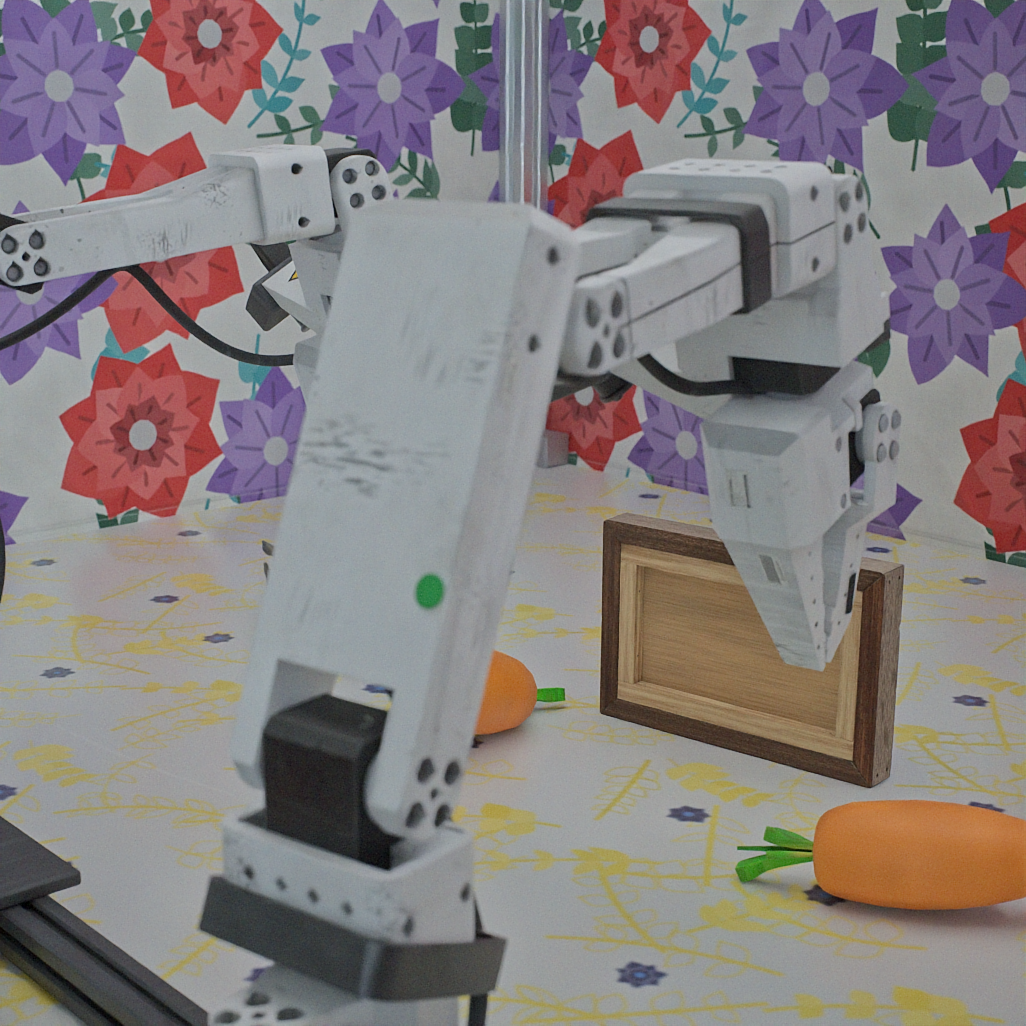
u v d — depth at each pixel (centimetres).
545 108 139.7
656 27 129.9
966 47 110.0
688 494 133.8
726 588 80.3
